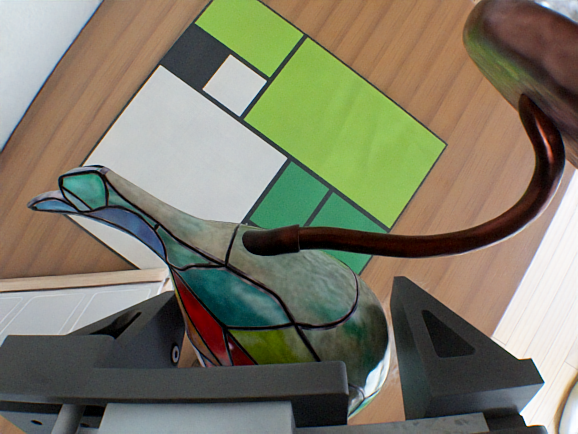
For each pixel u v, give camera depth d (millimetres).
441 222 340
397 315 123
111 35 307
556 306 1179
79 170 105
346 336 110
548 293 1176
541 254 1174
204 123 313
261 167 318
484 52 79
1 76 252
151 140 308
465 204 343
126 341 91
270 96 320
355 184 328
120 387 71
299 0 327
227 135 315
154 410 69
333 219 325
